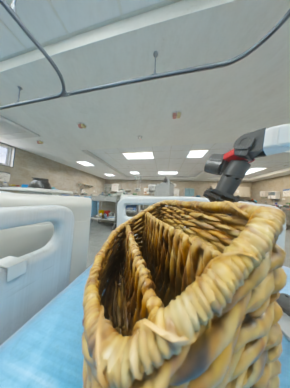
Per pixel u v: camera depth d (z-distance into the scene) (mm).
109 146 2908
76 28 955
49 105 1658
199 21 796
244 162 290
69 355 155
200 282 84
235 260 87
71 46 997
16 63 1162
